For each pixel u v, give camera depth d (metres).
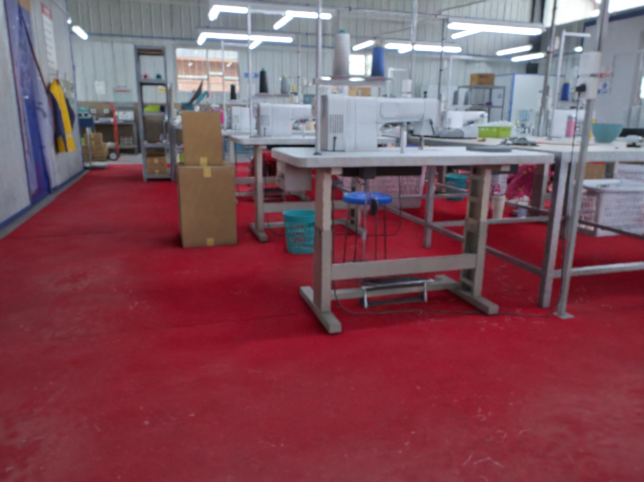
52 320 2.250
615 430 1.504
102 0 11.378
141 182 6.890
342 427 1.501
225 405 1.607
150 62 11.970
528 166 5.017
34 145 5.254
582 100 4.226
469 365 1.889
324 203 2.134
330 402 1.632
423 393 1.692
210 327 2.198
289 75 12.996
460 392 1.702
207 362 1.885
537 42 14.832
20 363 1.859
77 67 11.549
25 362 1.867
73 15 11.283
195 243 3.535
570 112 4.510
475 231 2.424
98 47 11.577
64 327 2.178
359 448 1.406
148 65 11.973
